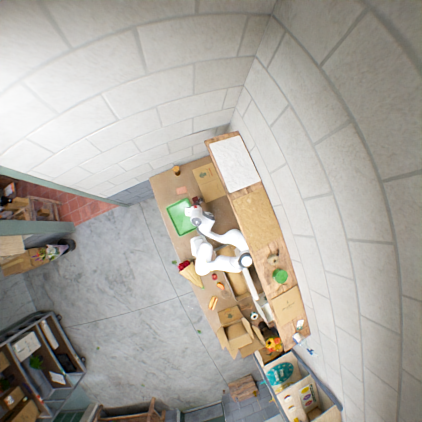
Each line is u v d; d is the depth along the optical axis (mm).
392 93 207
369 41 190
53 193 2244
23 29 164
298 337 904
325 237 634
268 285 981
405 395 244
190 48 448
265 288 977
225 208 1596
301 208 749
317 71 360
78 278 2154
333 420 629
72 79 359
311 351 752
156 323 2218
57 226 1829
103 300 2166
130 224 2348
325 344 793
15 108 309
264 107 701
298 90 470
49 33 204
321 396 969
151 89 581
